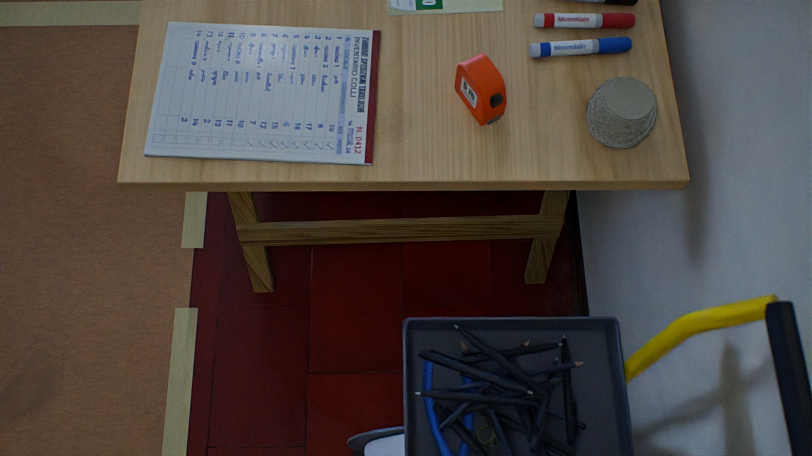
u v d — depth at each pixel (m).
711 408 1.033
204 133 1.031
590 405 0.953
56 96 1.922
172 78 1.063
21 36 1.989
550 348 0.963
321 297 1.735
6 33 1.991
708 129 1.038
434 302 1.735
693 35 1.087
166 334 1.694
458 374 0.965
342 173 1.018
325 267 1.763
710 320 0.746
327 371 1.671
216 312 1.718
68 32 1.996
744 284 0.936
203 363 1.674
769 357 0.876
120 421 1.621
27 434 1.608
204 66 1.072
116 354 1.675
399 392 1.657
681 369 1.138
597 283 1.587
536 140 1.042
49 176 1.837
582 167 1.028
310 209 1.818
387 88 1.070
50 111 1.905
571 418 0.921
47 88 1.930
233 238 1.786
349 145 1.028
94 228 1.787
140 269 1.751
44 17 2.011
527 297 1.743
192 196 1.822
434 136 1.042
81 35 1.993
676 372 1.157
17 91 1.925
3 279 1.736
